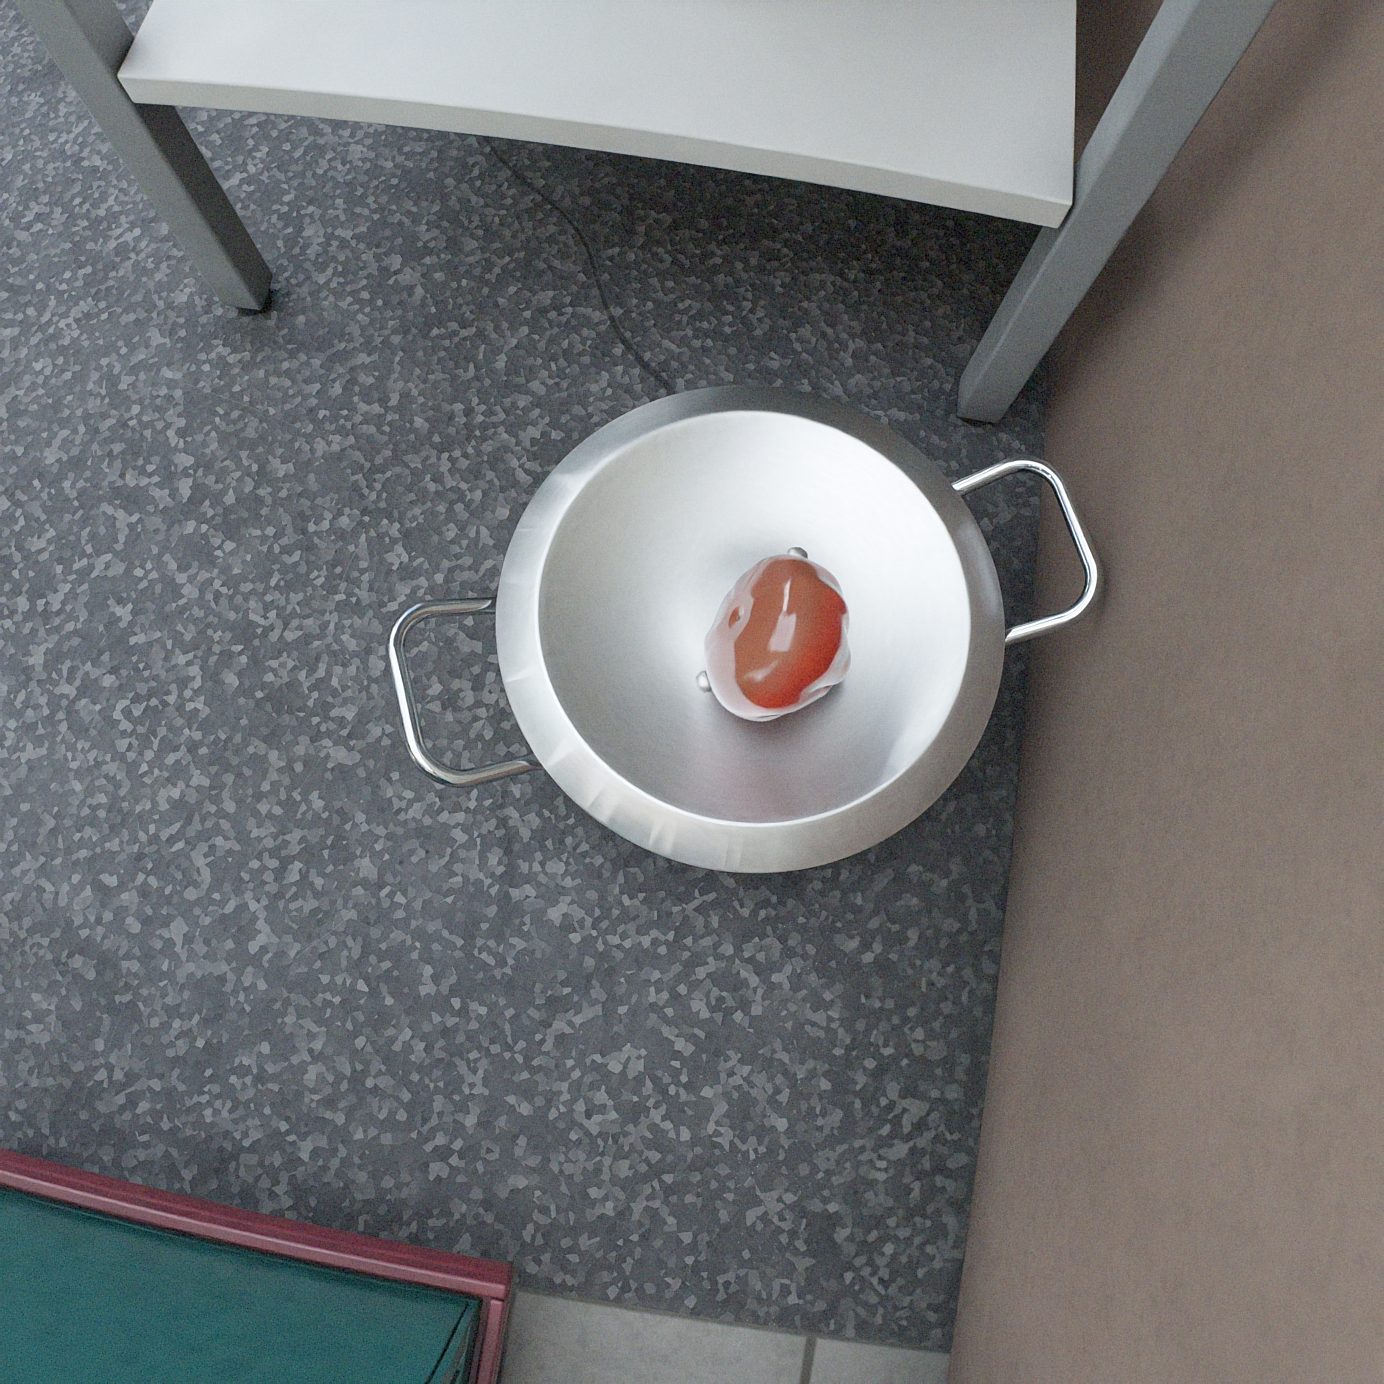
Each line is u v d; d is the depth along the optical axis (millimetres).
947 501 579
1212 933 397
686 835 528
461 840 657
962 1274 602
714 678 523
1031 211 507
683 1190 610
